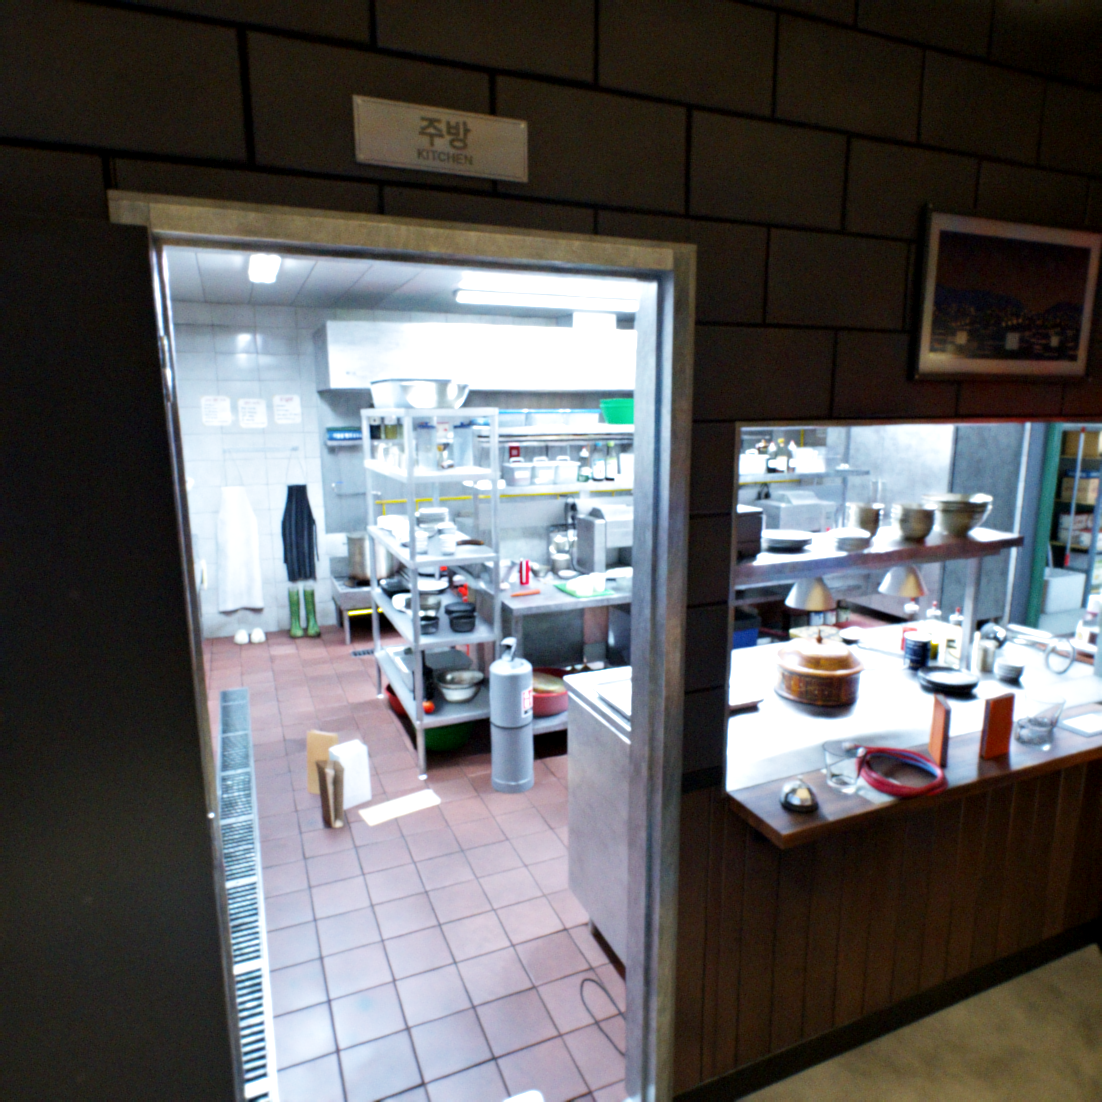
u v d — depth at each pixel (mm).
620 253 1426
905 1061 2076
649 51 1382
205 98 1123
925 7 1607
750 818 1684
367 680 5040
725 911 1828
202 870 1259
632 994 1907
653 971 1790
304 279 4649
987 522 5763
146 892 1222
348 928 2625
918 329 1729
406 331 5274
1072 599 6615
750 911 1862
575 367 5823
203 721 1315
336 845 3128
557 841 3146
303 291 5112
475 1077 2036
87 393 1073
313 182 1200
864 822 1676
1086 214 1913
